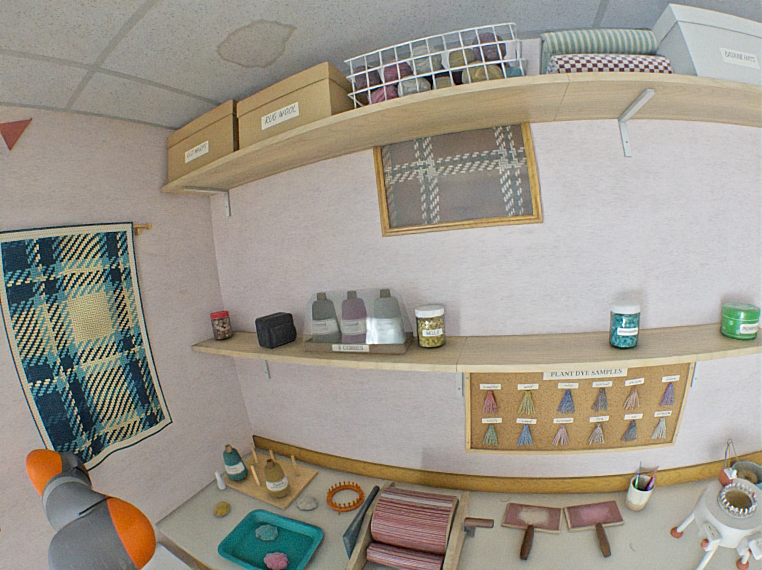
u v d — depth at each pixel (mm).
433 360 751
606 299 742
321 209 1019
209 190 1065
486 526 589
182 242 1086
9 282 476
